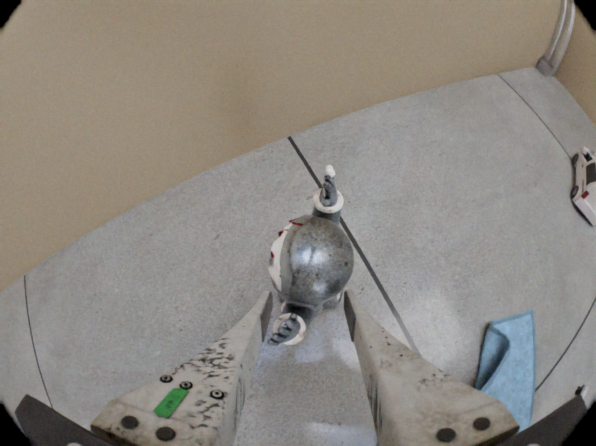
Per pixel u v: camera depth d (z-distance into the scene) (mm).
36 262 274
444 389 60
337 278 135
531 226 276
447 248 273
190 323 252
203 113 255
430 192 302
